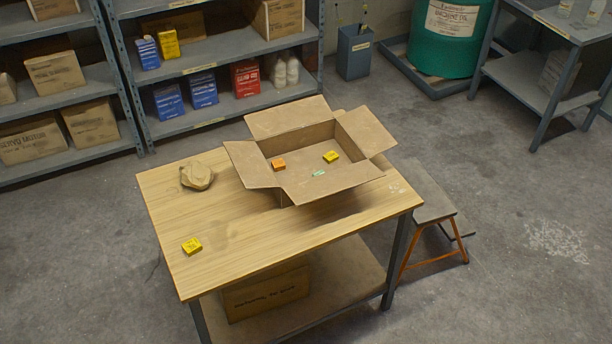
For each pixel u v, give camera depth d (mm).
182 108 3121
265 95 3309
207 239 1673
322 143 2007
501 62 3334
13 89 2600
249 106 3226
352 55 3497
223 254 1631
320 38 3104
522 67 3293
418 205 1797
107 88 2684
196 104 3167
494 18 3042
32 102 2595
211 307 2118
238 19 3215
